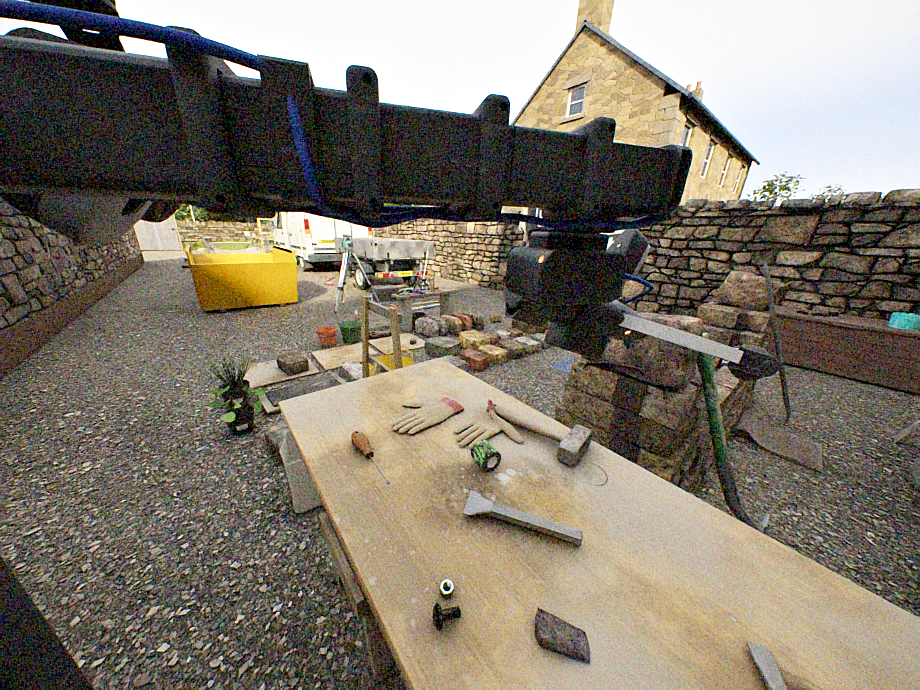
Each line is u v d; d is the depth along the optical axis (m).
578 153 0.157
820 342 3.025
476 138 0.142
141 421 1.964
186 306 4.741
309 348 3.247
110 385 2.385
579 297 0.216
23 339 2.818
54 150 0.108
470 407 0.895
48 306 3.440
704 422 1.297
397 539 0.504
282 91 0.114
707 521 0.556
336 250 7.064
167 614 0.997
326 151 0.129
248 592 1.066
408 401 0.915
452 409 0.854
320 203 0.135
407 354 3.180
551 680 0.350
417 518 0.542
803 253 3.398
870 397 2.610
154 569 1.127
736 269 3.850
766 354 0.306
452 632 0.389
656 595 0.437
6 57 0.098
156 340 3.312
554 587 0.443
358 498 0.578
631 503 0.588
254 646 0.931
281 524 1.318
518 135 0.148
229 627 0.971
